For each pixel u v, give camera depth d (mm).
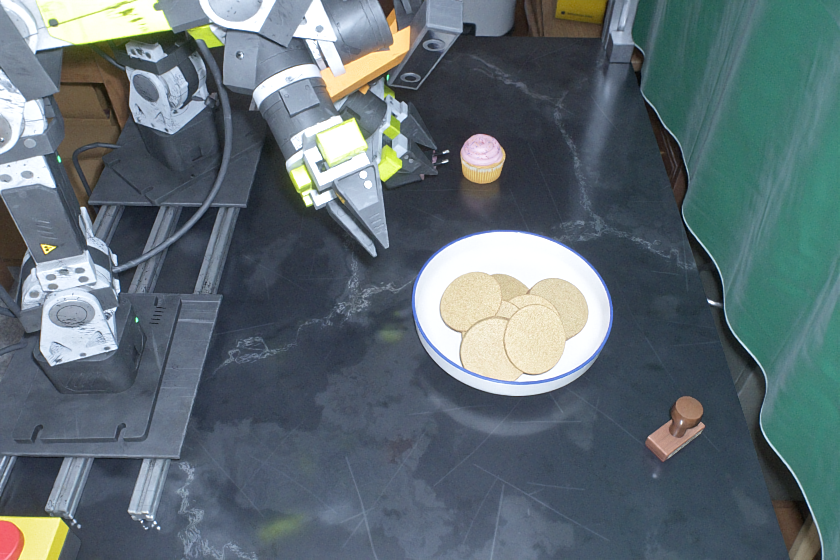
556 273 863
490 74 1177
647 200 976
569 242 922
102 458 716
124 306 727
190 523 673
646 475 709
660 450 709
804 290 703
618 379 783
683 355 805
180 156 941
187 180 943
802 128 687
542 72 1182
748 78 776
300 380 779
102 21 475
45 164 540
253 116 1052
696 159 974
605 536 668
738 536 669
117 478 702
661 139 1572
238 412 752
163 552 655
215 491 694
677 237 930
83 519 675
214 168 963
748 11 816
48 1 455
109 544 659
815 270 683
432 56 600
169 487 696
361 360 797
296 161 555
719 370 792
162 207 930
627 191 988
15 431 696
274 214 952
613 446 730
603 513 682
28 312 626
